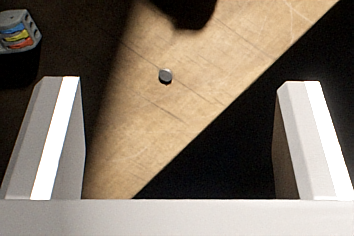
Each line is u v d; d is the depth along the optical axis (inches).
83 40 18.39
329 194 5.69
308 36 62.82
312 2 16.48
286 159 6.49
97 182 22.10
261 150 73.20
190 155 75.47
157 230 4.55
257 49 17.65
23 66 19.35
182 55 18.17
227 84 18.56
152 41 18.03
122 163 21.31
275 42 17.41
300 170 6.01
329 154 6.15
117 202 4.69
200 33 17.61
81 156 7.09
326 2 16.42
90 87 19.46
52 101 6.48
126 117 19.99
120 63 18.70
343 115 68.21
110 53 18.53
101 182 22.07
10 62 19.34
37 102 6.45
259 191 74.18
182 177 78.01
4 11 18.12
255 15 16.98
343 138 70.18
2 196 5.39
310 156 6.10
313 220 4.74
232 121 71.18
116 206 4.66
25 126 6.18
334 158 6.11
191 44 17.89
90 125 20.45
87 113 20.15
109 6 17.52
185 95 19.07
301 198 5.75
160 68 18.58
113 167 21.50
